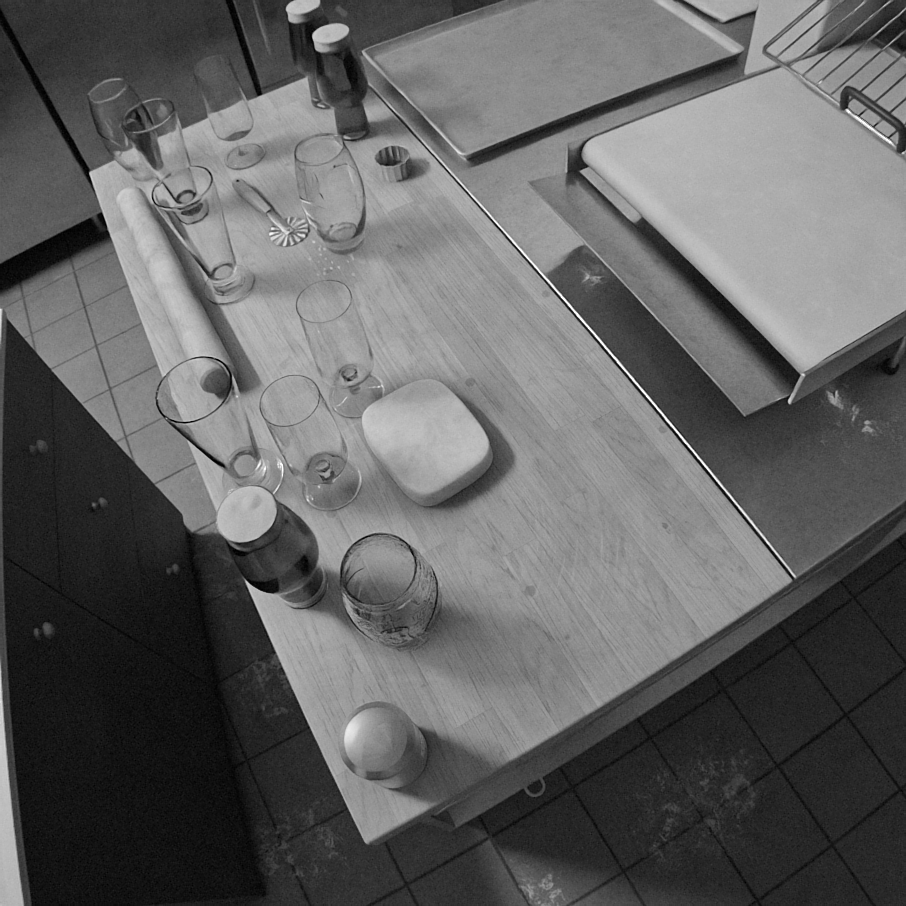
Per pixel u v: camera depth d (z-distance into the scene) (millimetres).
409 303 991
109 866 877
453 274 1012
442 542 816
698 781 1479
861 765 1458
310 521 840
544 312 966
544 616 766
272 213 1092
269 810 1514
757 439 849
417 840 1465
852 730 1497
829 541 780
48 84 1902
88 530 1201
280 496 859
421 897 1408
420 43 1319
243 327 994
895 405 858
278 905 1413
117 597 1229
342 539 826
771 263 806
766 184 872
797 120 934
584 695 722
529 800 1489
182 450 1986
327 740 718
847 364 769
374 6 2242
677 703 1564
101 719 1017
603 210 920
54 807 811
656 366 911
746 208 853
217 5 1989
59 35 1815
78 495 1206
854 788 1437
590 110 1171
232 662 1682
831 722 1511
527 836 1454
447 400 869
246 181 1153
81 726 952
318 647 766
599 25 1313
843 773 1455
